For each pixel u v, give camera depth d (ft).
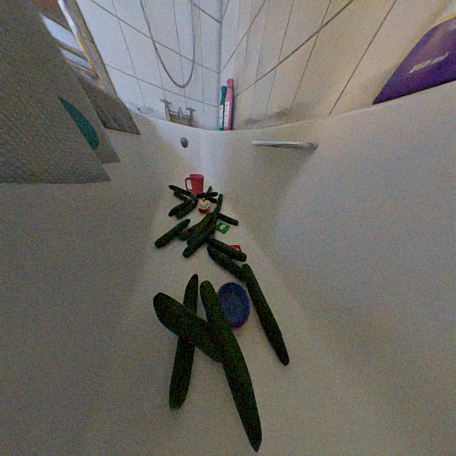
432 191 0.583
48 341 0.569
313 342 0.872
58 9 2.225
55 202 0.688
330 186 0.862
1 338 0.490
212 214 1.788
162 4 2.387
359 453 0.645
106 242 0.912
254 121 1.901
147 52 2.526
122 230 1.110
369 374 0.724
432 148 0.587
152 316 0.894
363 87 0.883
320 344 0.862
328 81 1.038
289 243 1.183
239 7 2.065
